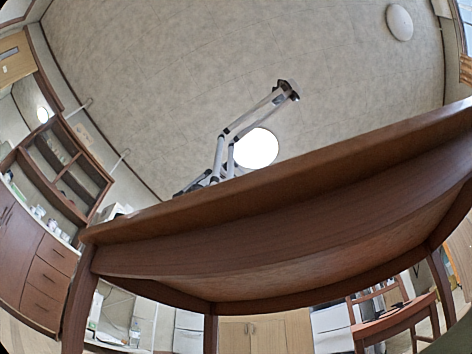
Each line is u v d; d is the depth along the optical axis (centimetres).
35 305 33.9
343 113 183.5
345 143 18.4
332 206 19.1
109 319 109.0
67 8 64.9
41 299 41.9
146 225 25.8
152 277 22.9
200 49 140.6
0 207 34.5
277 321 163.3
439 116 12.9
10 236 37.9
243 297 63.0
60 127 115.6
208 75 159.0
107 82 149.7
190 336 166.4
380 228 14.3
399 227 30.8
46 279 55.0
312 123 194.5
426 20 67.8
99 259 30.1
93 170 154.7
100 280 128.5
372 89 158.7
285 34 130.5
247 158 214.7
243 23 124.4
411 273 149.2
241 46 140.2
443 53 88.1
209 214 23.5
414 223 31.0
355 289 51.3
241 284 47.6
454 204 27.1
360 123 190.4
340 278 54.1
